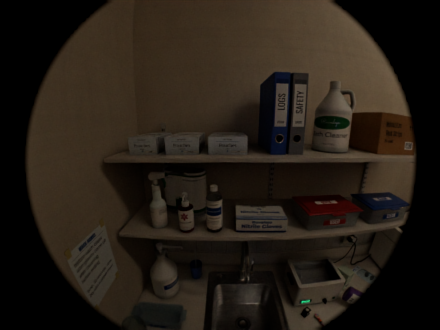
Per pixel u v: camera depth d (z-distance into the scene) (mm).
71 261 446
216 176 995
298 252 1094
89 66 539
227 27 807
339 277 793
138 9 782
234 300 991
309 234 675
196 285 962
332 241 1087
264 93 731
